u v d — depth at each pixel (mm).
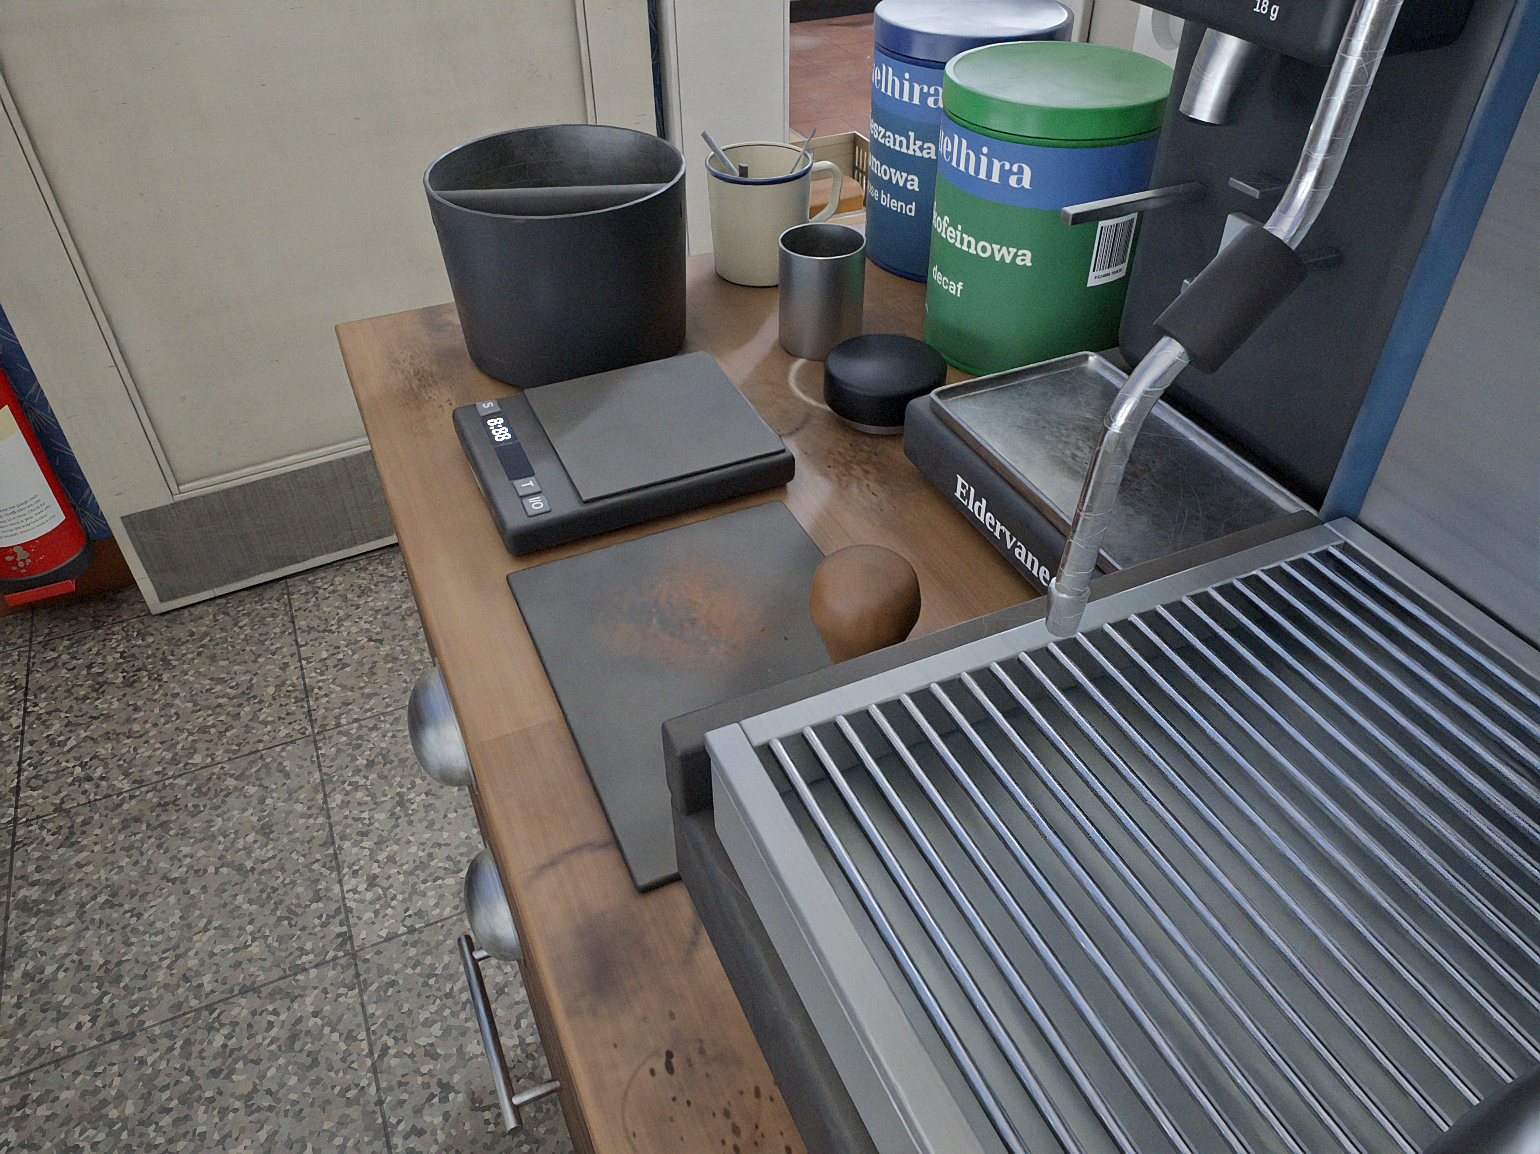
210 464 1785
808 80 4173
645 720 473
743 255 786
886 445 643
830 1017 249
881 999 233
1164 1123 213
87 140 1462
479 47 1627
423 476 622
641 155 723
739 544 565
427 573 557
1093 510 256
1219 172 499
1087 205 491
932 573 554
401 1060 1288
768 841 264
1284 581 363
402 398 687
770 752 291
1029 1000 233
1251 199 487
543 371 677
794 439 649
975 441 542
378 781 1606
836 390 639
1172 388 568
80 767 1629
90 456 1676
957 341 700
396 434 655
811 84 4135
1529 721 292
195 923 1429
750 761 283
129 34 1419
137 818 1557
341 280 1721
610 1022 375
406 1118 1237
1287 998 233
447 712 628
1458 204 303
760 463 593
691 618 522
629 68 1735
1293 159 461
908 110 740
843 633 411
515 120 1710
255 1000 1347
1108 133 596
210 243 1602
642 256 650
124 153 1490
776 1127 348
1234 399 528
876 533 580
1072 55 665
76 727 1690
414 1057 1291
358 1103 1251
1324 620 322
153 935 1416
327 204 1649
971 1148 210
